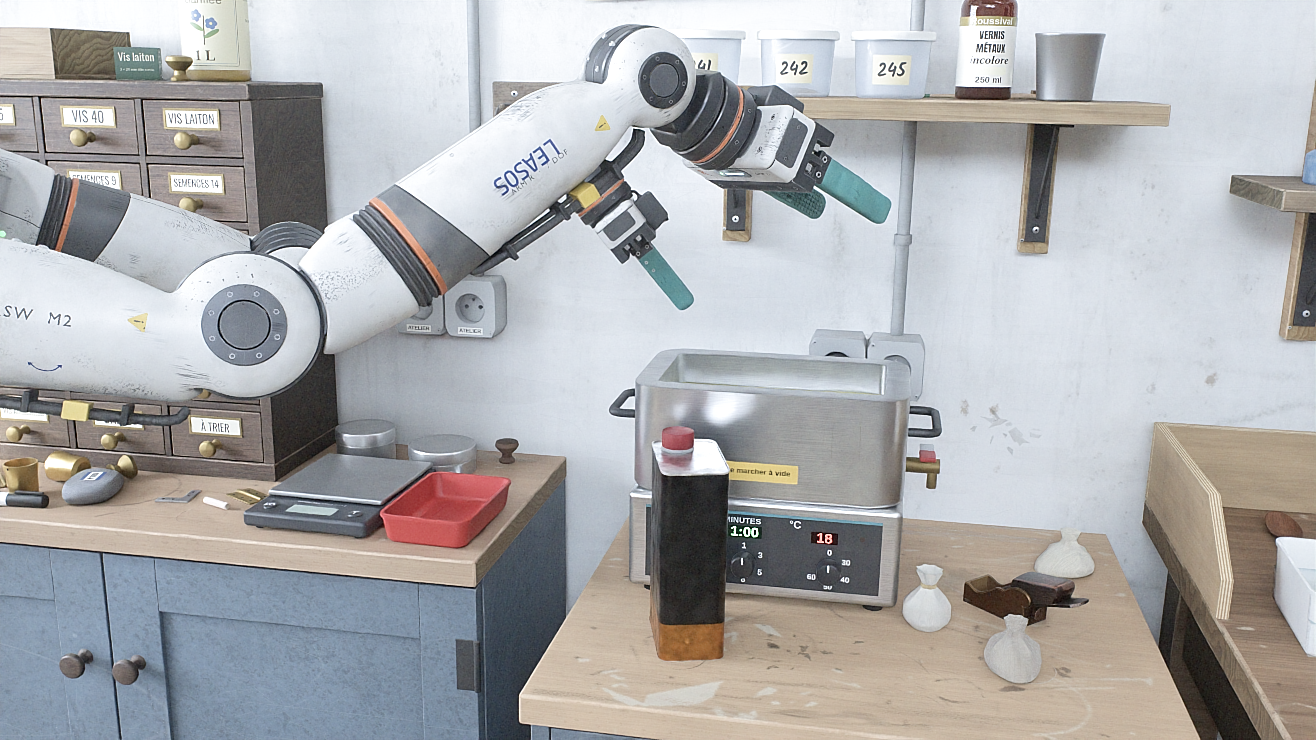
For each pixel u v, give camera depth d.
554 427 1.648
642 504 1.294
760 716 1.071
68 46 1.469
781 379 1.402
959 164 1.466
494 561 1.339
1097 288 1.469
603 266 1.581
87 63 1.504
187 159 1.426
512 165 0.776
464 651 1.310
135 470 1.500
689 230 1.548
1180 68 1.394
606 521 1.666
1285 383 1.454
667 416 1.265
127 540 1.348
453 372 1.657
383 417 1.693
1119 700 1.108
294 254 1.214
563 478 1.617
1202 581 1.218
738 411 1.249
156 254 1.162
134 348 0.708
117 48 1.454
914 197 1.485
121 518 1.379
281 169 1.473
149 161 1.436
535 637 1.534
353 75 1.584
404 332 1.605
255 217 1.427
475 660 1.306
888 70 1.302
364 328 0.762
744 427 1.252
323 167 1.582
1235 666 1.094
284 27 1.586
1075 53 1.260
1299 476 1.444
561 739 1.142
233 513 1.400
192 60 1.448
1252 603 1.200
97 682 1.415
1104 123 1.232
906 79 1.305
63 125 1.446
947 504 1.569
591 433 1.640
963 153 1.462
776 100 0.879
